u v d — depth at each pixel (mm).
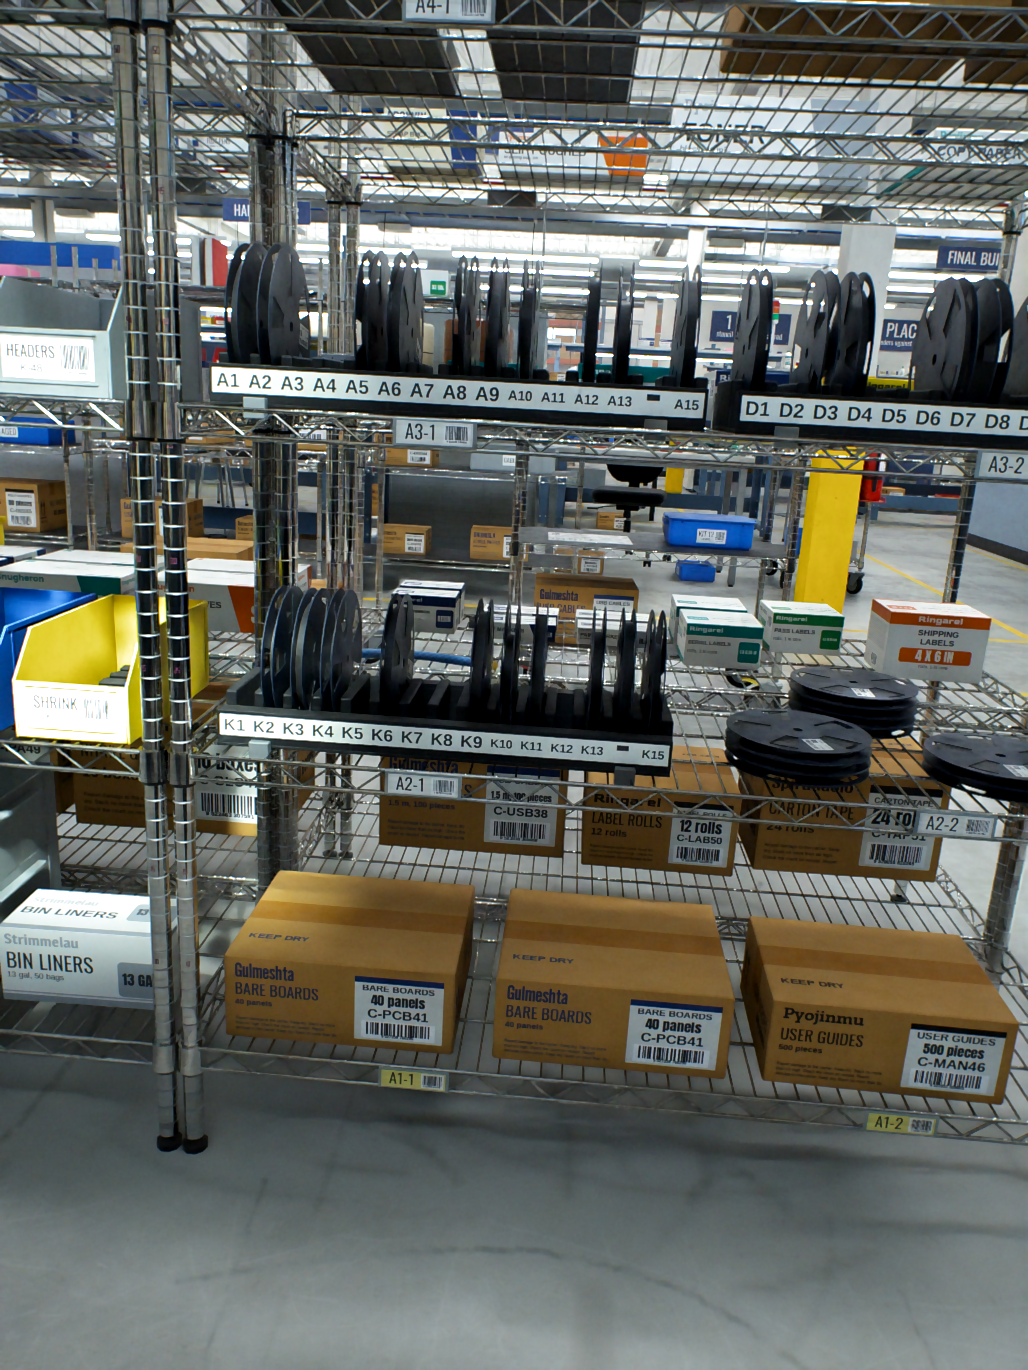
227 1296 1133
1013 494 8125
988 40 1024
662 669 1221
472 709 1240
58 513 5477
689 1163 1373
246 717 1221
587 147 1410
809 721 1310
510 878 2171
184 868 1236
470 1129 1414
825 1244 1250
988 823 1148
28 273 5112
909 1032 1259
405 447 1087
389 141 1427
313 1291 1145
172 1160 1328
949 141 1381
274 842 1740
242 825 1920
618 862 1877
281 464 1534
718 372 1319
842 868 1891
